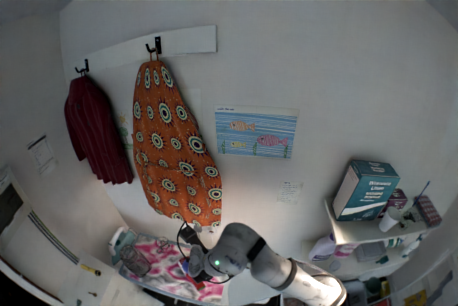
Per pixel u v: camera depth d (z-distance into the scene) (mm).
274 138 624
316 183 706
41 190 515
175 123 561
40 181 512
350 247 743
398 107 445
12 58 220
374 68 405
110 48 488
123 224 1220
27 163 431
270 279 281
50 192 575
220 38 462
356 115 513
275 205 817
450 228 533
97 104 530
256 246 296
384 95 442
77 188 777
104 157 682
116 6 400
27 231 384
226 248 278
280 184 738
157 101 515
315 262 828
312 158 643
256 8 392
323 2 335
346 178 590
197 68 527
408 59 334
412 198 645
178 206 831
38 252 419
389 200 531
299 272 301
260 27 425
